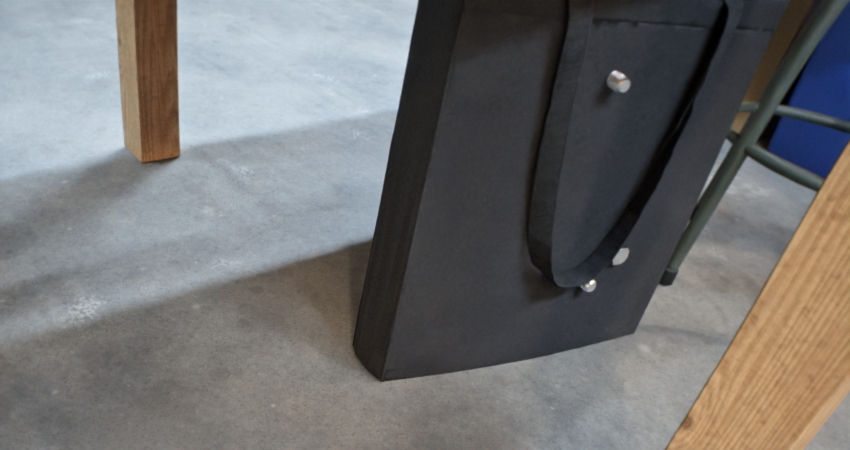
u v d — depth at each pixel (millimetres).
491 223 707
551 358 882
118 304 855
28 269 885
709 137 749
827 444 825
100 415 717
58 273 887
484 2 545
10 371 747
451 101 594
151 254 944
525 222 722
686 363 910
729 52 675
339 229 1056
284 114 1355
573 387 844
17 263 892
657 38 631
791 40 1455
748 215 1288
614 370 879
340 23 1867
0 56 1422
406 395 797
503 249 736
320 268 971
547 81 616
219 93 1395
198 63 1508
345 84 1520
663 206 792
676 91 681
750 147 903
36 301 840
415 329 765
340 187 1158
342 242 1029
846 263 380
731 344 454
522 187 690
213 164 1162
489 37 569
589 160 702
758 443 460
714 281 1081
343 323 883
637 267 846
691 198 802
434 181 643
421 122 629
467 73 583
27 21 1608
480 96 602
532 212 705
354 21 1899
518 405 808
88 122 1225
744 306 1038
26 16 1636
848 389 452
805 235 393
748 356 446
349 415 761
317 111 1387
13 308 825
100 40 1554
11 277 869
